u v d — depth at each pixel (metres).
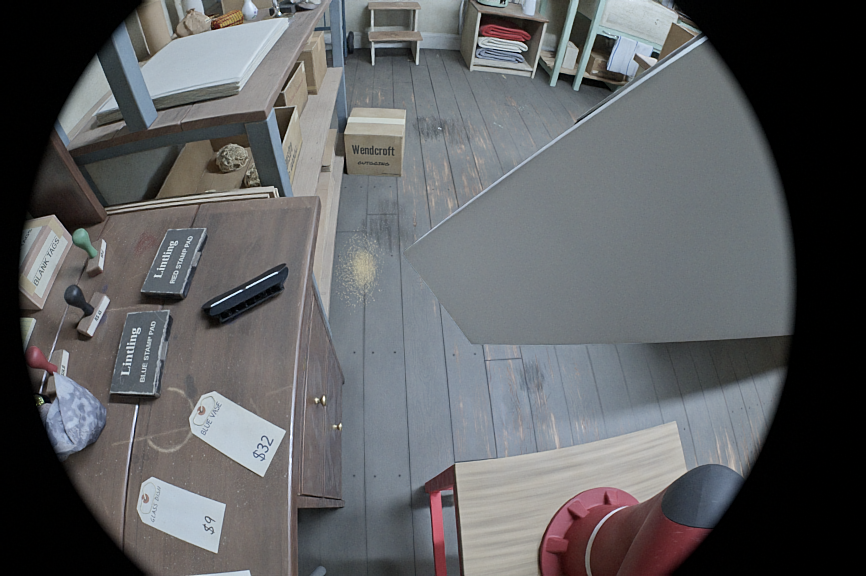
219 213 0.514
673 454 0.507
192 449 0.326
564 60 2.388
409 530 0.903
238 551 0.272
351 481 0.978
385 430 1.071
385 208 1.585
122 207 0.581
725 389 1.137
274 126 0.560
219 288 0.440
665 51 0.926
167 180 0.793
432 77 2.369
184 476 0.308
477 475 0.504
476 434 1.072
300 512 0.913
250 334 0.407
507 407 1.122
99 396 0.342
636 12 1.835
